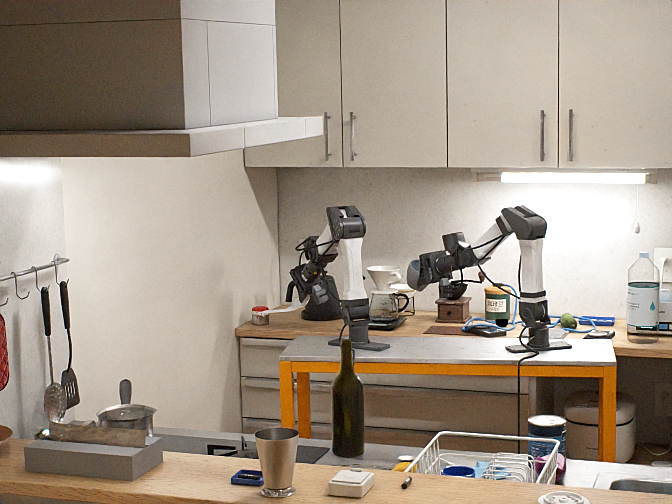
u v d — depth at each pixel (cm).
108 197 351.8
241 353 442.7
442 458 296.1
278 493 227.4
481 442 414.9
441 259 405.6
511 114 409.1
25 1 251.3
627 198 431.9
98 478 240.4
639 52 393.1
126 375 364.7
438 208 454.4
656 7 389.4
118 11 244.9
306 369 381.5
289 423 384.7
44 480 239.9
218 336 426.3
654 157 396.3
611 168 409.7
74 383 322.1
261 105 280.6
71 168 332.5
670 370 435.0
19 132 247.8
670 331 407.4
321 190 468.1
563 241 441.3
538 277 379.9
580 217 438.1
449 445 422.3
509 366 371.1
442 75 414.6
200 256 410.9
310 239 417.3
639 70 393.9
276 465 226.0
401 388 423.0
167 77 243.5
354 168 462.6
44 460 243.9
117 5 244.8
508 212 380.3
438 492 228.1
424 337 403.7
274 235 473.1
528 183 442.3
